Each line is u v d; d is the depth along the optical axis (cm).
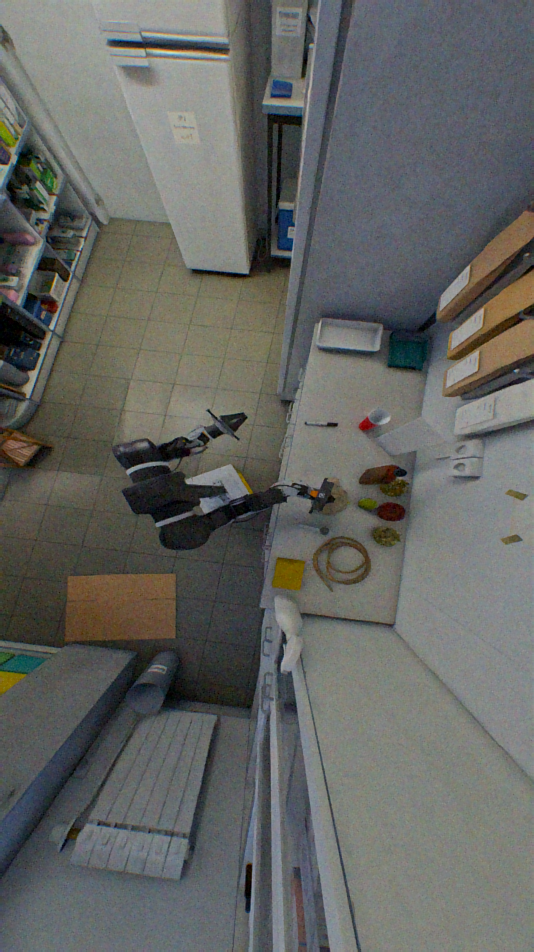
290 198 148.1
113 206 189.2
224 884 84.4
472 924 22.5
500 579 46.0
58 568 163.5
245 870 82.1
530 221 41.7
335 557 76.7
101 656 147.0
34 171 149.8
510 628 42.6
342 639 65.4
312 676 50.9
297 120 111.0
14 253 155.6
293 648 51.0
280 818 43.9
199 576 162.2
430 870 25.6
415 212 54.0
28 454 167.4
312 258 67.2
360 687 49.4
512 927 22.6
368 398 83.4
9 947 69.2
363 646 63.4
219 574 162.3
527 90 37.0
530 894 24.7
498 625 44.7
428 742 39.5
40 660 145.3
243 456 172.4
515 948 21.5
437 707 46.7
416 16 32.4
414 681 52.9
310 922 39.4
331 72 37.5
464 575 53.9
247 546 164.5
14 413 166.2
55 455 173.4
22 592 161.6
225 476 122.3
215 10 83.4
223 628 157.9
